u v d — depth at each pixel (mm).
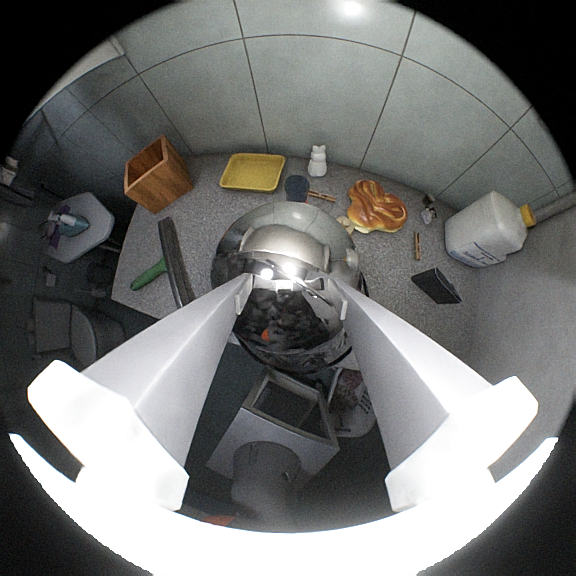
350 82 187
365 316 59
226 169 427
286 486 373
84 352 872
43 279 691
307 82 210
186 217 455
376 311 60
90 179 541
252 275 108
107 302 1378
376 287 410
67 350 981
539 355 158
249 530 178
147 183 347
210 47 118
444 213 411
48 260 722
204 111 299
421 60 77
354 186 402
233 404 1235
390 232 410
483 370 384
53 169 323
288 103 273
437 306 395
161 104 248
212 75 193
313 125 326
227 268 117
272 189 413
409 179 399
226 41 110
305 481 496
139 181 325
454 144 215
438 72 82
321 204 434
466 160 232
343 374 1180
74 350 885
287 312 113
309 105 270
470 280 391
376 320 53
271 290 109
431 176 348
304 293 110
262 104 282
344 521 1021
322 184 438
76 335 889
